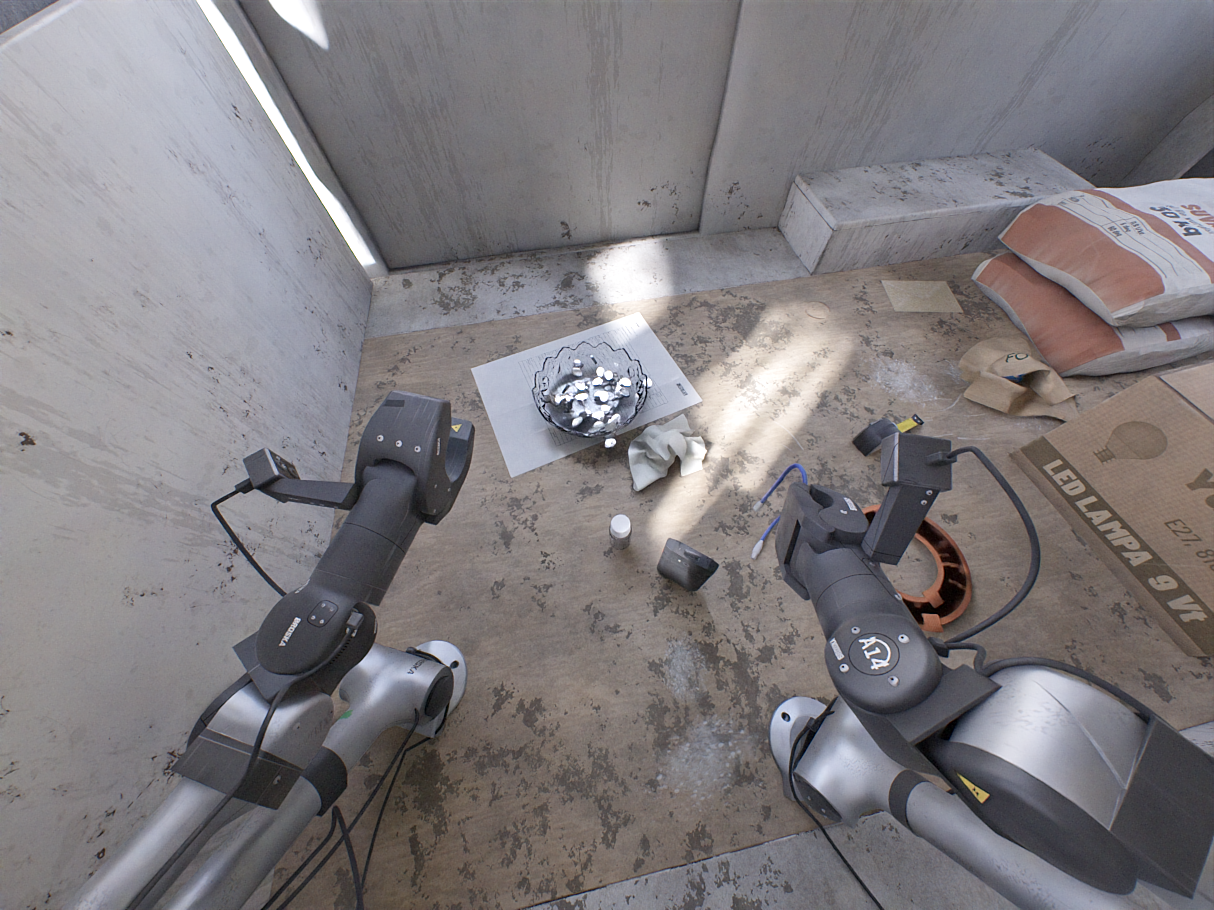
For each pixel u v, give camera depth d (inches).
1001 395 31.41
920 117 38.09
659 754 21.28
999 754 7.45
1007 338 35.13
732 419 32.08
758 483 29.21
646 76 32.60
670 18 29.98
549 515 28.13
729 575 25.93
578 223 42.22
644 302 39.16
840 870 18.98
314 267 30.99
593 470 29.89
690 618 24.65
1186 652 23.31
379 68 29.27
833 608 12.34
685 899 18.55
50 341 14.14
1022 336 36.35
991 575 25.76
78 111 16.31
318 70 28.77
